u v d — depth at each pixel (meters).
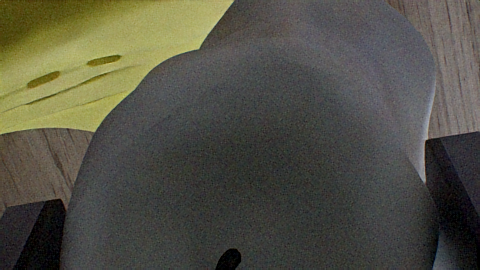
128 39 0.452
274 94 0.133
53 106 0.482
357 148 0.133
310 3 0.221
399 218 0.133
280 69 0.133
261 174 0.140
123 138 0.138
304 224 0.140
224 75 0.134
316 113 0.133
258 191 0.141
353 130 0.133
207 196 0.142
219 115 0.135
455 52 0.568
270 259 0.142
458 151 0.139
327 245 0.138
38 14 0.440
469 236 0.117
